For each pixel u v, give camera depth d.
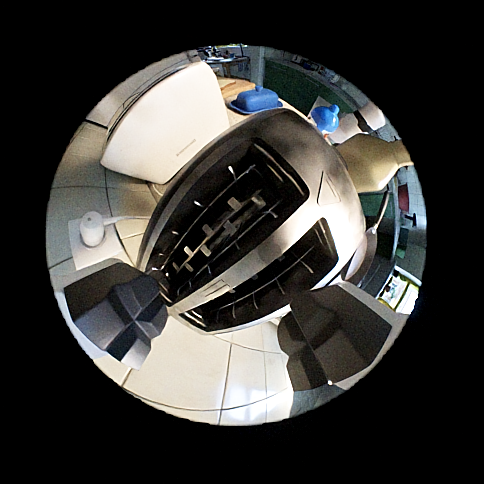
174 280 0.092
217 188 0.065
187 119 0.071
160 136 0.072
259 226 0.071
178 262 0.117
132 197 0.138
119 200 0.100
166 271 0.091
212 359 0.069
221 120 0.108
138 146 0.058
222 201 0.105
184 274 0.111
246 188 0.139
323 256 0.055
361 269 0.158
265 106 0.109
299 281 0.056
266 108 0.116
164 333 0.063
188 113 0.061
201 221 0.106
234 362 0.080
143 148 0.068
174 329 0.079
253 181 0.087
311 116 0.067
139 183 0.174
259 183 0.080
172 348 0.052
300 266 0.069
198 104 0.052
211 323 0.078
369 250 0.137
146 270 0.057
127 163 0.065
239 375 0.054
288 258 0.091
